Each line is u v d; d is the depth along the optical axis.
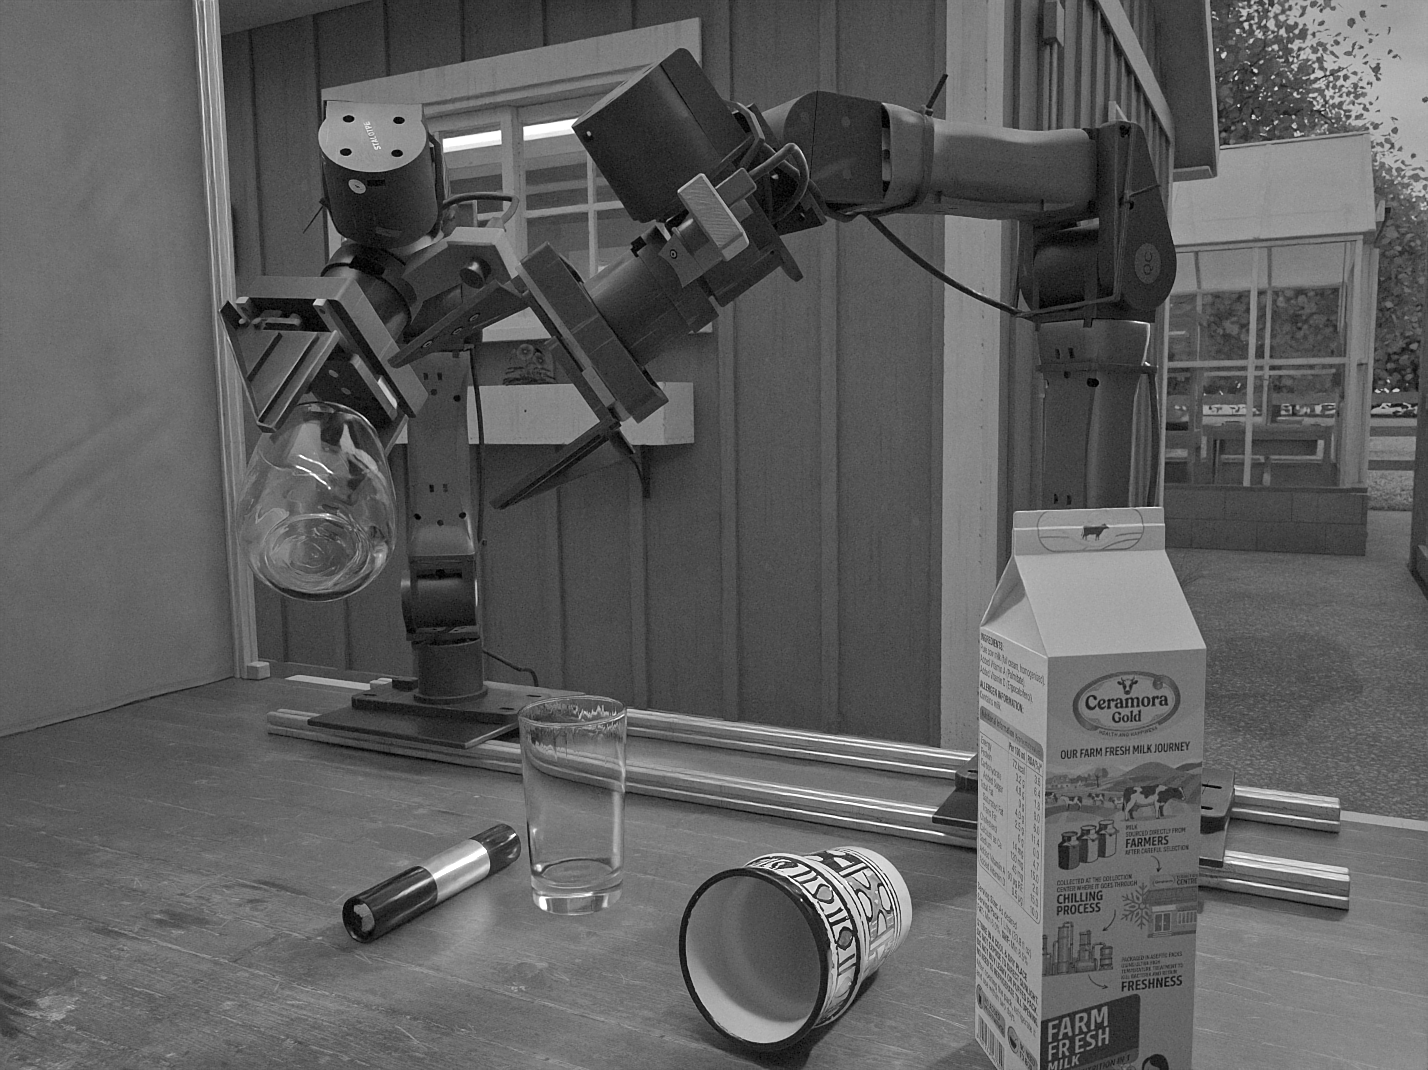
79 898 0.726
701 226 0.538
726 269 0.601
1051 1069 0.481
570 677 3.420
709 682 3.198
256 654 1.329
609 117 0.561
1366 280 7.567
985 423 2.770
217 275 1.267
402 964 0.634
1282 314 44.272
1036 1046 0.483
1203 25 5.420
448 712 1.044
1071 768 0.468
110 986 0.614
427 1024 0.572
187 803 0.900
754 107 0.593
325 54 3.605
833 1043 0.551
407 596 1.029
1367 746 3.277
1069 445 0.775
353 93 3.525
